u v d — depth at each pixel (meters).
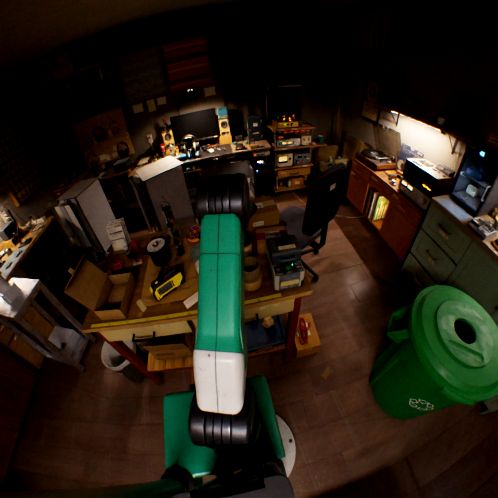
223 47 2.170
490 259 0.838
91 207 2.146
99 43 1.816
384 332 1.473
